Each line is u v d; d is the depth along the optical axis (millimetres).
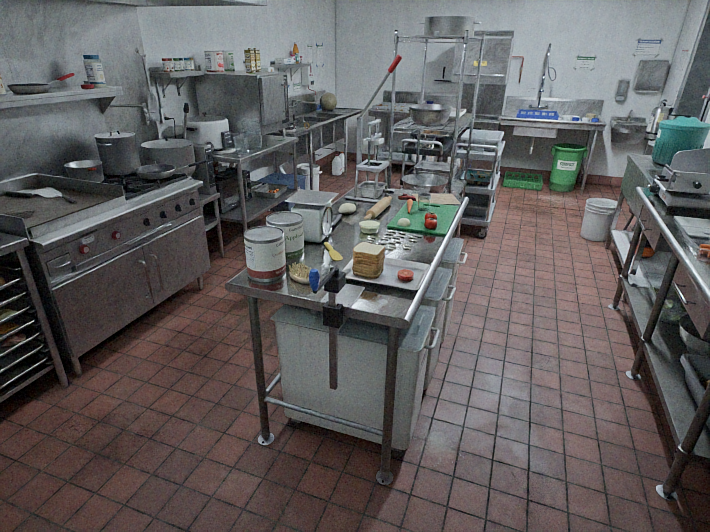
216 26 4381
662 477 2074
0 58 2688
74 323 2468
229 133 3954
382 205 2538
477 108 6450
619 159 6242
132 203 2742
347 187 6174
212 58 4054
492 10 6056
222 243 4055
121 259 2695
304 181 5448
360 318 1639
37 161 2899
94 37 3218
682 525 1870
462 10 6176
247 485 2002
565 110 6206
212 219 3905
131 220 2739
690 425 1838
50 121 2935
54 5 2928
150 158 3368
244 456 2141
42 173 2941
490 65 5668
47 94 2665
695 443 1845
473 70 5757
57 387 2553
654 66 5598
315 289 1433
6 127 2698
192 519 1859
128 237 2739
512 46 5795
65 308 2402
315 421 2192
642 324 2733
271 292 1738
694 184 2485
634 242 3160
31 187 2860
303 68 6048
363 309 1626
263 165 5582
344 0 6647
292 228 1911
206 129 3808
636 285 3167
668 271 2392
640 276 3435
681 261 2074
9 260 2339
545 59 6071
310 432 2277
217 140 3887
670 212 2627
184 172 3469
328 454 2157
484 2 6051
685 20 5393
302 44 6001
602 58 5851
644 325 2724
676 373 2328
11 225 2215
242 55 4834
